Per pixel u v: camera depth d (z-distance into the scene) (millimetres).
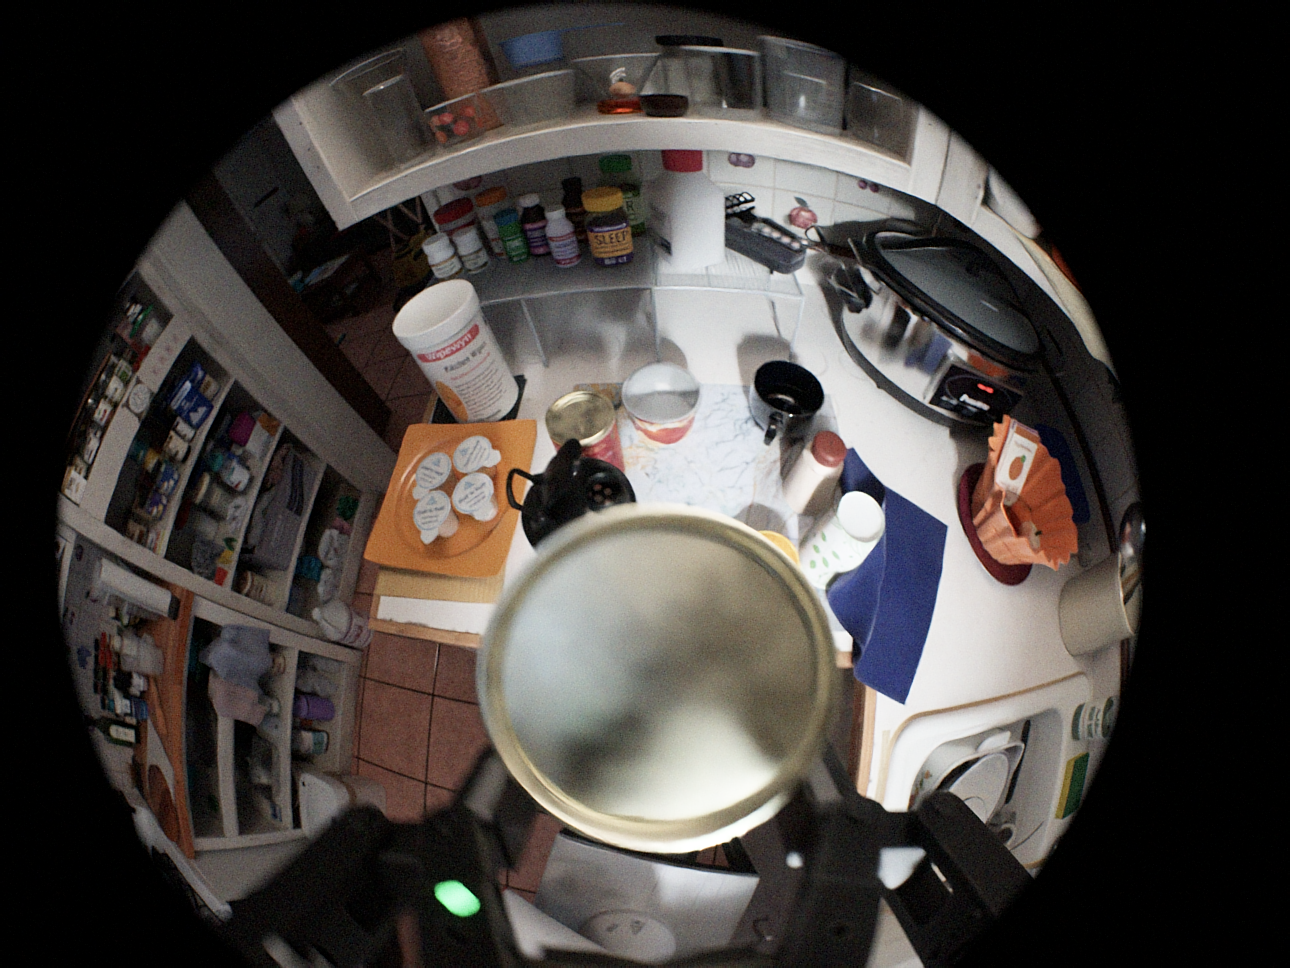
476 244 467
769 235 399
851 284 411
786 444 502
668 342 593
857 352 492
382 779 1290
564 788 83
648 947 349
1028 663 328
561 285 464
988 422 385
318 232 2527
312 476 1323
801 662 74
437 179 274
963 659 364
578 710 82
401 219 2568
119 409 413
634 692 80
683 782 78
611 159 369
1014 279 358
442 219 452
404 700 1393
